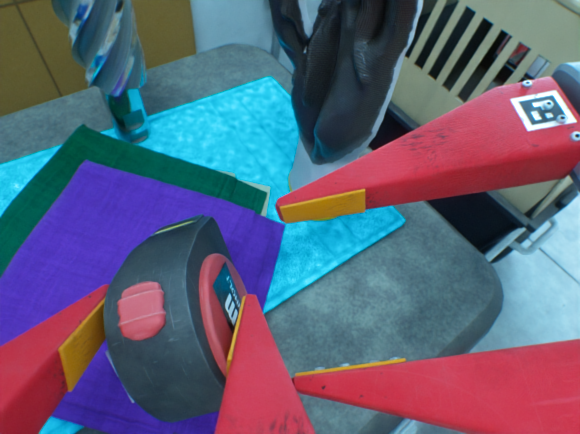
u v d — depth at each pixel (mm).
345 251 323
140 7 595
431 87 477
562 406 102
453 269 333
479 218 517
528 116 148
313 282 309
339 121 235
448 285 324
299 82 257
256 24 796
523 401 104
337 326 292
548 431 100
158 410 129
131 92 308
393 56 196
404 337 295
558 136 142
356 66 208
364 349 286
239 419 88
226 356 126
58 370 108
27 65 553
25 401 94
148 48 650
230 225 306
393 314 304
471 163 145
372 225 341
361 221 342
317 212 161
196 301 123
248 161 360
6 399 89
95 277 265
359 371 118
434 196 160
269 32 835
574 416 100
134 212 296
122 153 325
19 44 529
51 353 105
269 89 417
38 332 112
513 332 1047
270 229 319
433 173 147
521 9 370
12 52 530
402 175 149
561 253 1212
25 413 95
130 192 304
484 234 527
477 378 110
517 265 1165
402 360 118
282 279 302
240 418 88
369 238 333
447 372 112
